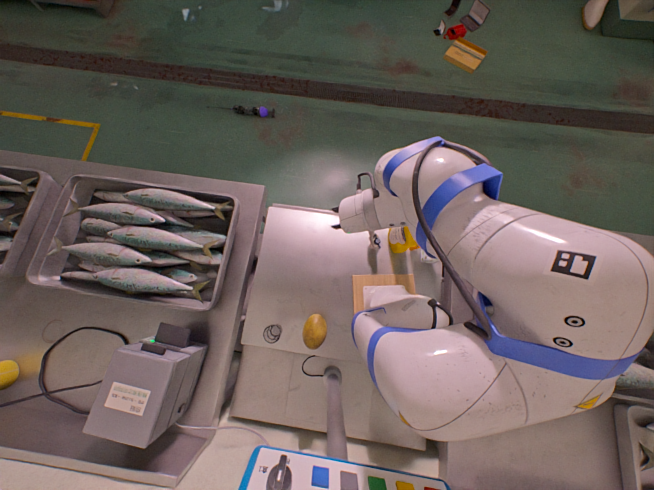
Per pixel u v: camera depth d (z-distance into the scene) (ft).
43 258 2.026
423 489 0.804
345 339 2.019
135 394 1.514
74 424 1.819
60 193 2.095
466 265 0.587
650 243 2.165
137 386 1.526
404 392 0.524
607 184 5.278
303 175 5.433
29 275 1.946
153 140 5.692
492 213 0.568
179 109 5.880
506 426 0.482
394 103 5.842
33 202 2.086
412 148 0.822
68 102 5.964
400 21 6.413
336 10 6.532
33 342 2.053
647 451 1.790
